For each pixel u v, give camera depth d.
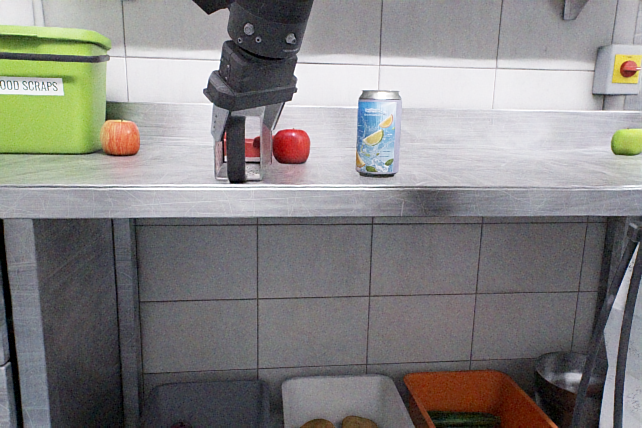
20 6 1.175
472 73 1.327
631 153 1.229
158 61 1.232
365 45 1.281
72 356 0.964
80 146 1.002
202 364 1.403
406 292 1.431
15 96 0.957
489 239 1.427
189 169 0.833
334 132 1.296
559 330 1.512
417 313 1.448
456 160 1.057
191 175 0.767
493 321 1.481
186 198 0.687
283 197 0.702
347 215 0.718
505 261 1.446
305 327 1.417
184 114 1.245
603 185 0.755
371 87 1.304
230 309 1.381
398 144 0.783
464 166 0.955
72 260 0.964
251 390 1.305
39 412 0.756
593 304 1.507
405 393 1.495
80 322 1.007
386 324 1.443
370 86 1.303
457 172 0.867
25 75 0.951
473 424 1.318
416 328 1.457
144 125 1.239
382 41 1.284
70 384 0.954
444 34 1.298
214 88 0.625
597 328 0.396
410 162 1.004
